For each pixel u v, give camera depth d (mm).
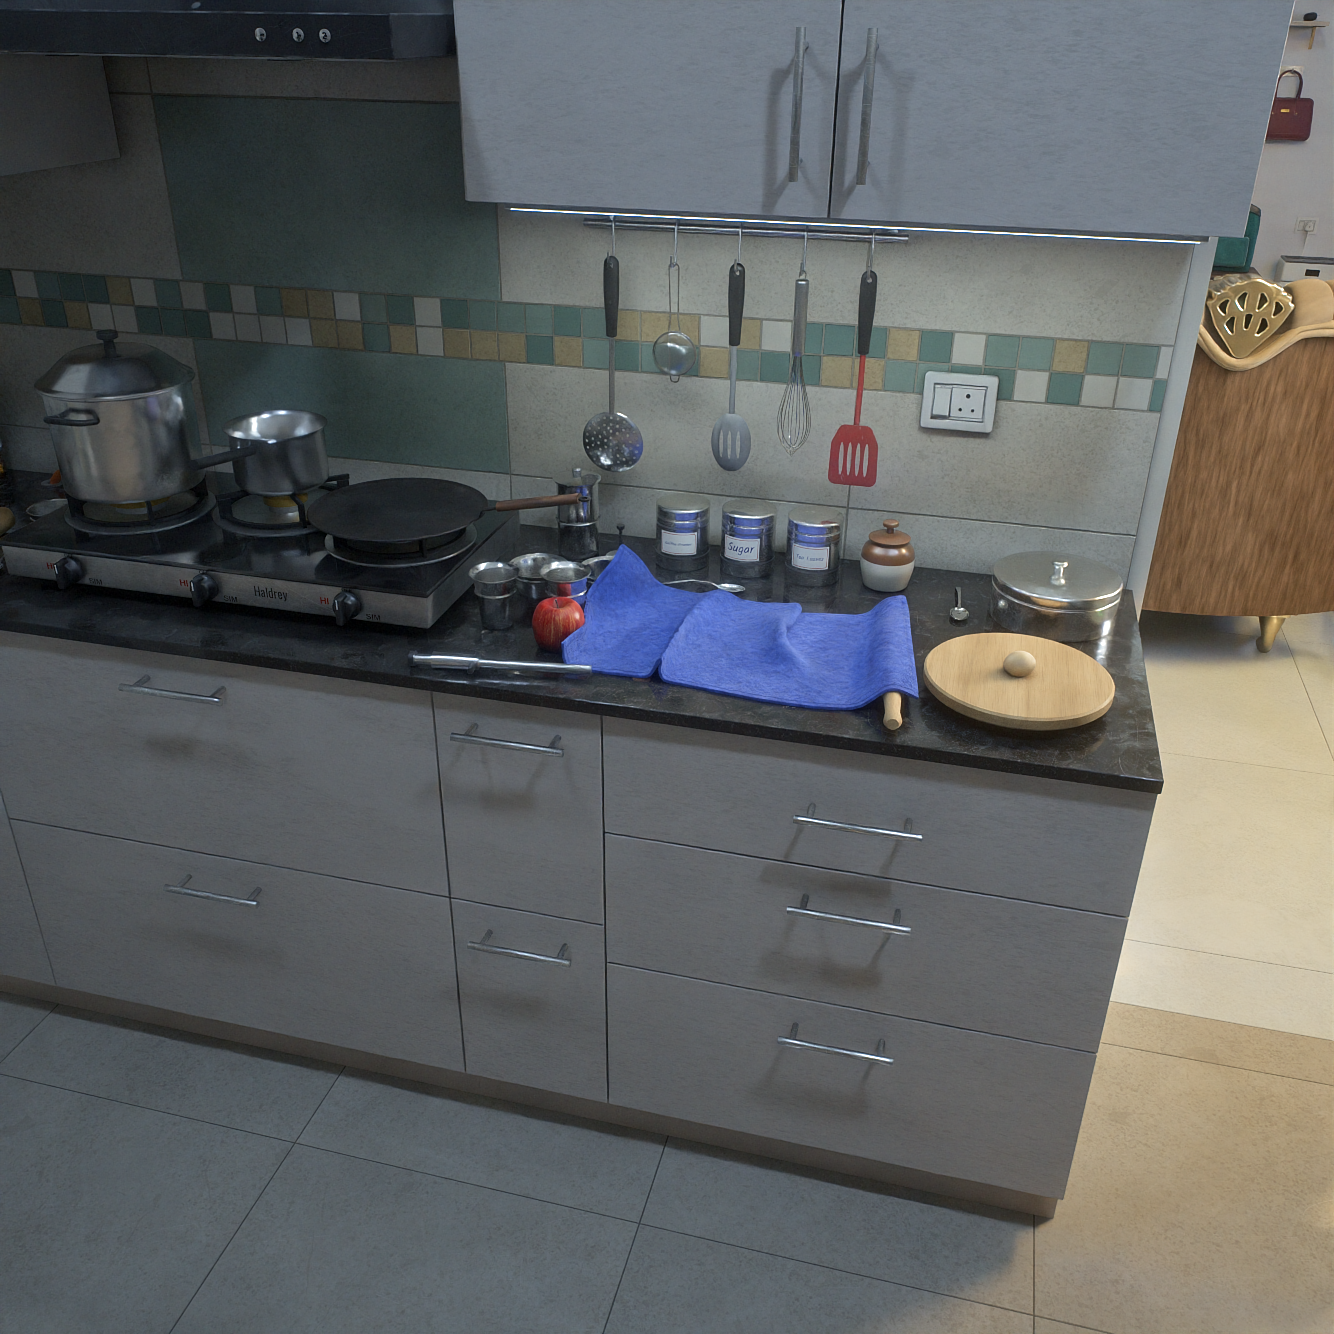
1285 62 6570
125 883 2101
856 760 1629
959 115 1481
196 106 2059
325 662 1771
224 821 1975
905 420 1995
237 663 1806
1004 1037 1774
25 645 1912
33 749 2011
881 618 1852
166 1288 1854
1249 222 6721
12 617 1891
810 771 1654
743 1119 1980
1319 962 2517
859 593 1999
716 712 1656
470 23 1575
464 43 1587
